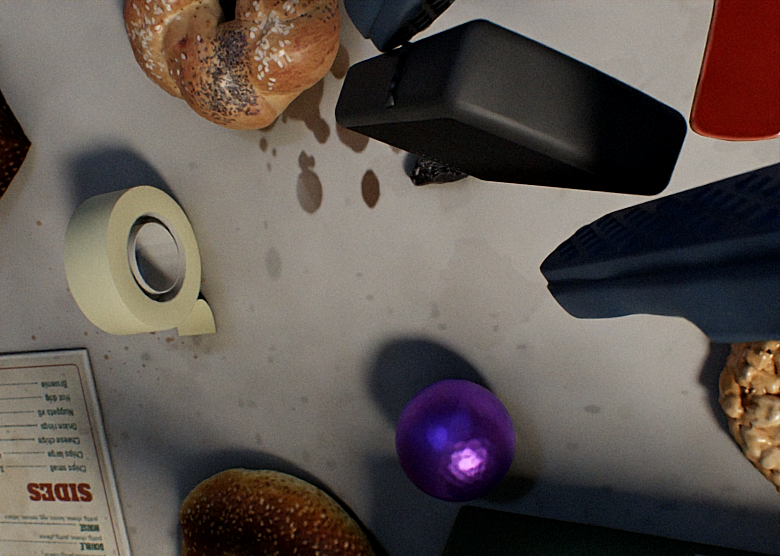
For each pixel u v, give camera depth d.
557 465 0.270
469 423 0.239
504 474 0.248
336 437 0.297
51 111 0.307
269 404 0.303
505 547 0.255
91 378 0.327
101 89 0.298
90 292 0.252
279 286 0.291
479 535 0.263
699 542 0.260
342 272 0.281
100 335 0.323
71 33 0.297
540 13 0.241
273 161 0.281
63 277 0.323
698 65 0.230
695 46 0.230
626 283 0.096
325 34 0.245
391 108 0.111
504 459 0.243
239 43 0.244
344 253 0.280
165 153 0.295
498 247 0.261
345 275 0.281
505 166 0.122
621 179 0.101
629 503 0.265
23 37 0.304
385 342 0.282
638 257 0.091
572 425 0.266
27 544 0.358
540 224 0.255
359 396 0.290
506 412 0.252
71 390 0.330
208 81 0.251
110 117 0.299
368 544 0.292
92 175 0.307
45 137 0.311
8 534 0.361
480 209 0.260
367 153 0.269
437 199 0.264
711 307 0.083
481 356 0.271
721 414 0.249
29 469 0.348
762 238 0.070
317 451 0.301
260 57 0.243
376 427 0.290
